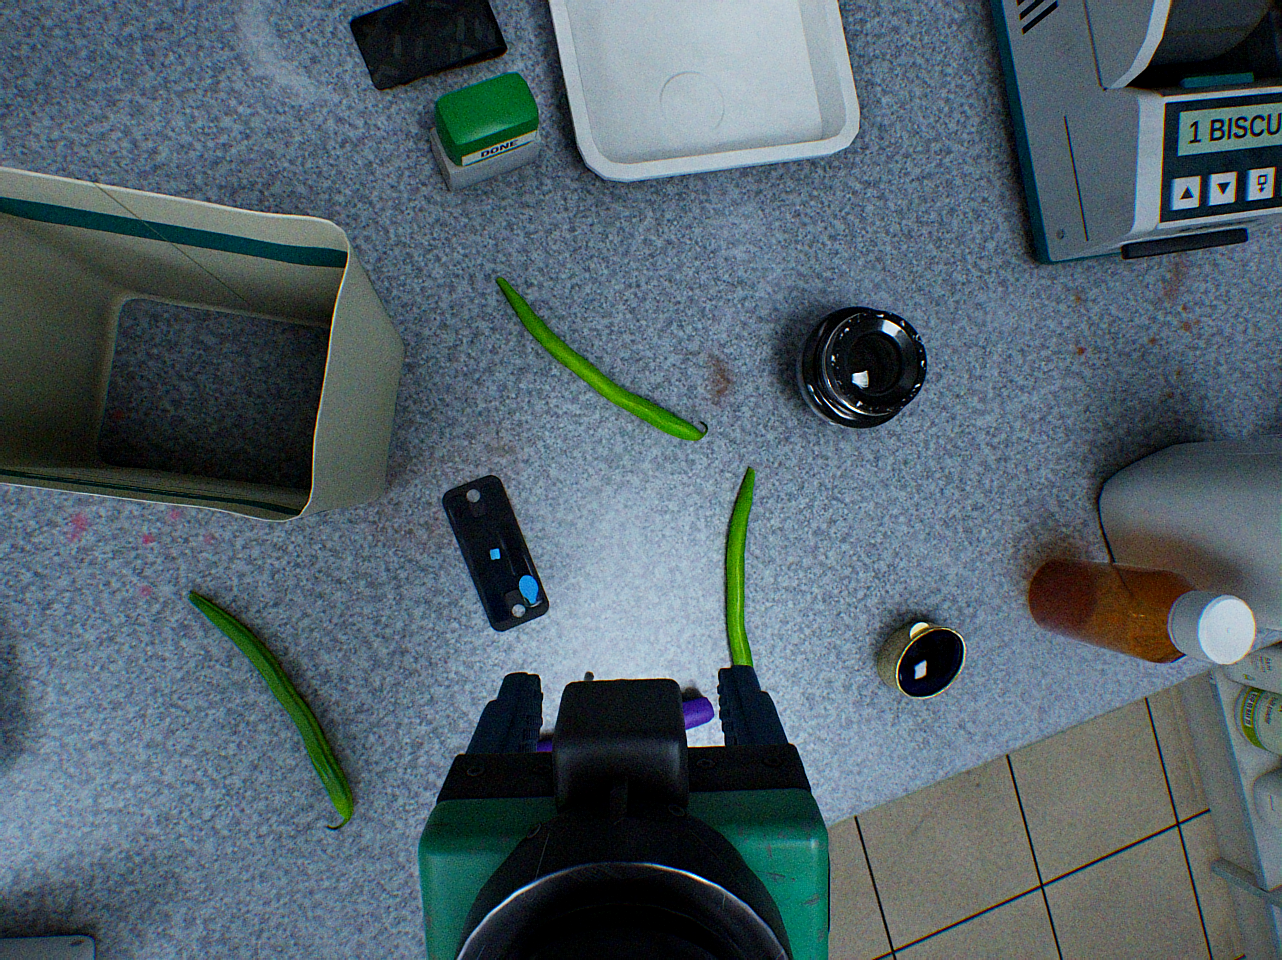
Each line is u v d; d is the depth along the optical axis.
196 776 0.392
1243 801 1.428
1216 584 0.421
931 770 0.465
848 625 0.457
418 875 0.411
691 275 0.446
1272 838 1.431
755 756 0.184
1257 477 0.394
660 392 0.441
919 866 1.431
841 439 0.459
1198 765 1.545
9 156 0.384
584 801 0.159
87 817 0.383
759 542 0.449
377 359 0.329
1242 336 0.513
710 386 0.446
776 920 0.137
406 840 0.410
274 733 0.400
